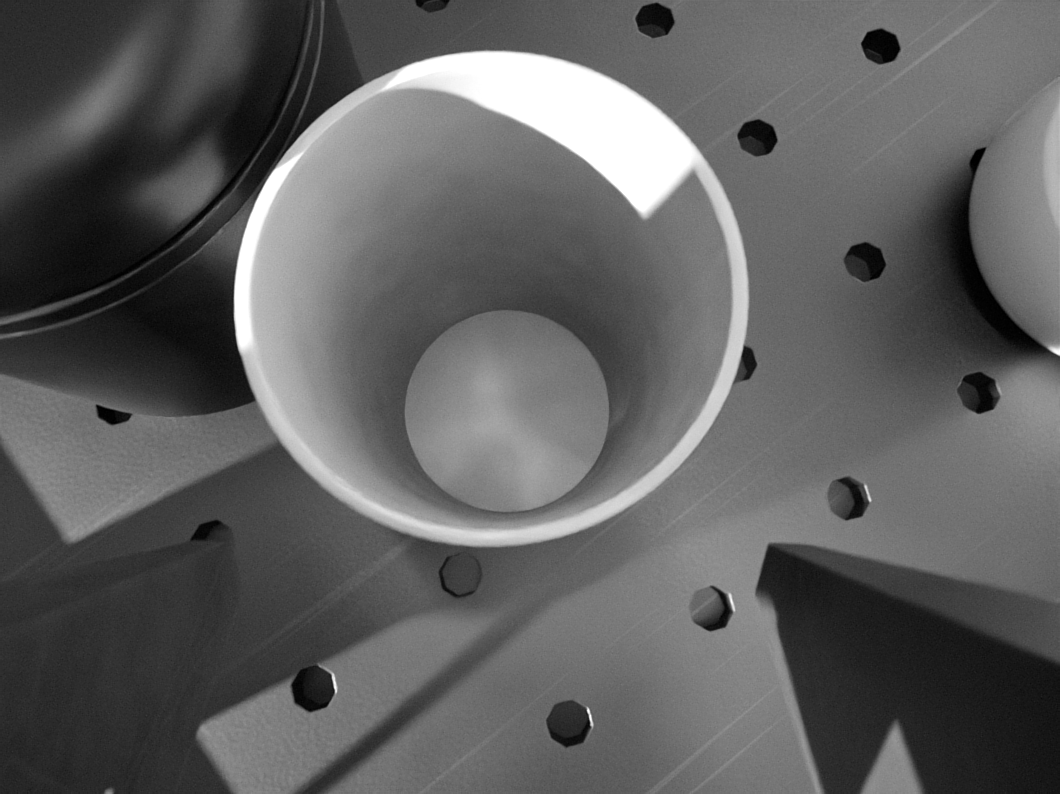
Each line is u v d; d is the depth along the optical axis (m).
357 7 0.284
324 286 0.172
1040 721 0.062
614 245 0.190
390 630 0.250
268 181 0.140
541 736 0.245
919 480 0.257
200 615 0.112
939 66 0.279
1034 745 0.062
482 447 0.256
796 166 0.274
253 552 0.254
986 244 0.247
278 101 0.147
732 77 0.279
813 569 0.107
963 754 0.072
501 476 0.255
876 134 0.276
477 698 0.247
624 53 0.281
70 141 0.122
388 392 0.236
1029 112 0.238
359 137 0.150
